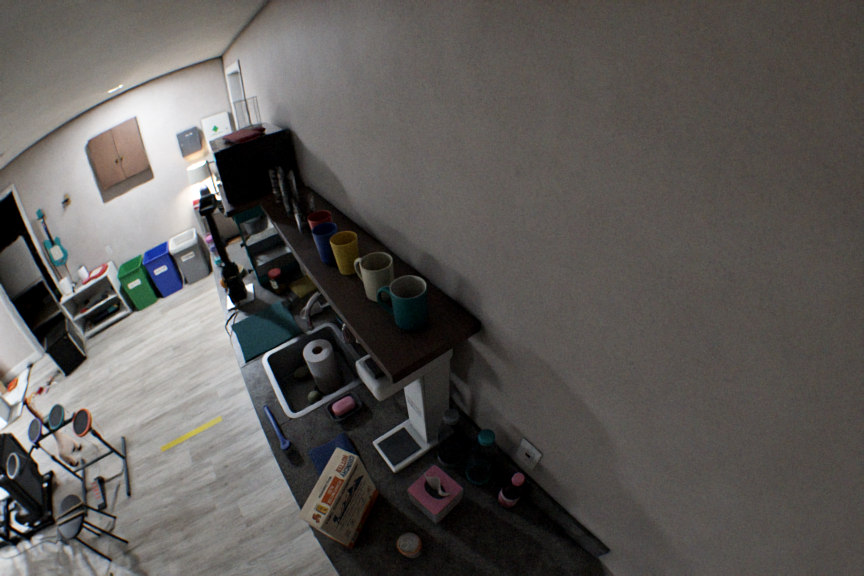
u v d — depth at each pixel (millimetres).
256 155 1306
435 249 790
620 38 268
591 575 822
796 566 207
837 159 134
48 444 1533
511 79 417
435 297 827
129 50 838
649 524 528
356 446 1074
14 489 734
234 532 1468
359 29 631
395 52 579
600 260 440
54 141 1664
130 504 1426
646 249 372
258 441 1967
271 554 1404
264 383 1269
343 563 766
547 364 630
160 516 1430
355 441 1089
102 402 2029
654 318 398
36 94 514
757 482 298
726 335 312
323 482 694
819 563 161
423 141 647
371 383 743
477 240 650
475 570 754
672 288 360
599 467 610
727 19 163
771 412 271
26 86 375
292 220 1183
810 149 157
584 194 416
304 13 799
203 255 3466
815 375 210
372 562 775
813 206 175
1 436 815
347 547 806
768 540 273
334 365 1365
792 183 188
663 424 438
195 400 2177
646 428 471
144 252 3034
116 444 1757
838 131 121
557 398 644
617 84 304
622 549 635
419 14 477
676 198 311
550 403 670
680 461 425
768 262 241
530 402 731
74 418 1168
